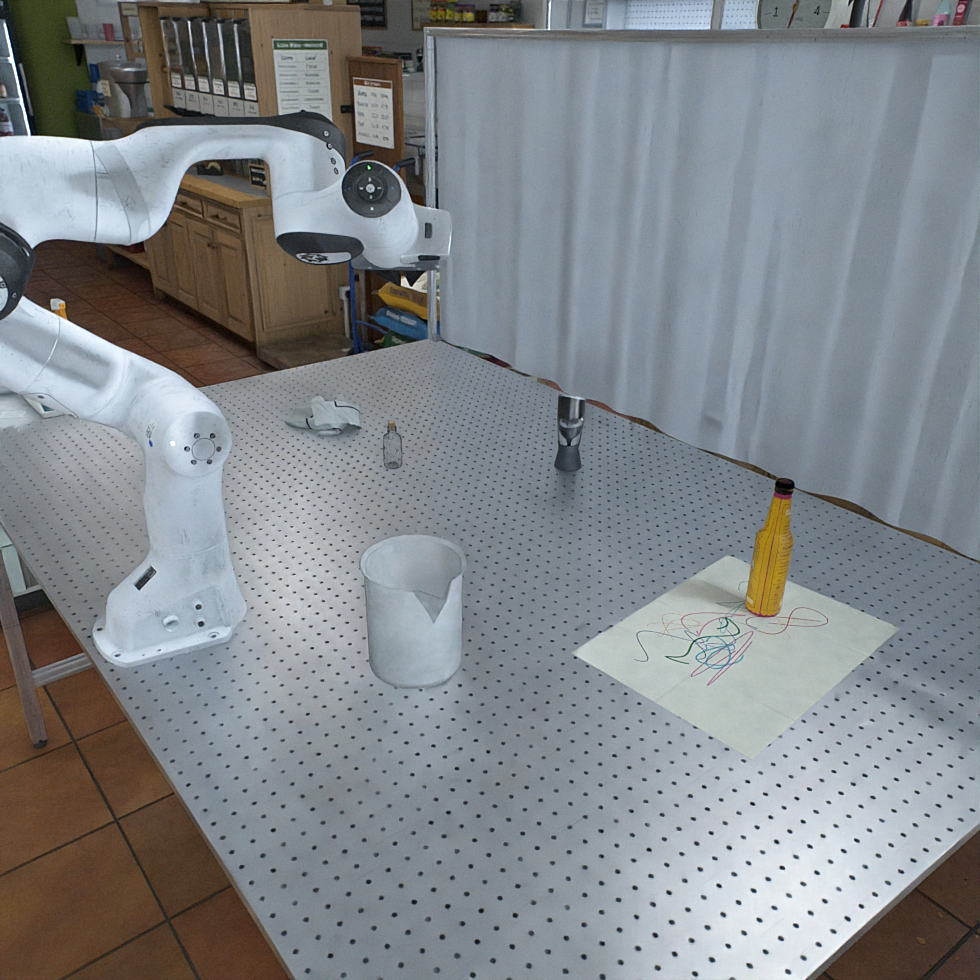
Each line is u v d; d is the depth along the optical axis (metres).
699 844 1.051
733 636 1.405
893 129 1.546
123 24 6.511
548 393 2.336
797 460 1.845
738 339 1.891
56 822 2.196
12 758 2.384
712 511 1.767
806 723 1.234
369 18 7.859
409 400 2.287
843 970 1.874
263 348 5.130
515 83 2.223
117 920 1.962
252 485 1.856
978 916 1.995
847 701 1.275
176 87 5.532
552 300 2.330
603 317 2.196
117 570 1.565
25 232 1.031
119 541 1.653
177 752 1.177
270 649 1.368
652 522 1.727
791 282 1.770
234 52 4.827
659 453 2.008
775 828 1.074
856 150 1.598
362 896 0.986
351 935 0.945
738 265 1.842
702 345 1.951
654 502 1.800
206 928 1.942
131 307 6.117
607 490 1.845
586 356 2.260
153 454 1.225
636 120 1.957
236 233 4.992
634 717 1.238
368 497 1.812
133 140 1.067
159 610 1.340
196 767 1.154
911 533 1.886
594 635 1.403
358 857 1.030
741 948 0.938
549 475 1.906
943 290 1.543
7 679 2.665
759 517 1.747
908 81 1.512
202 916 1.967
